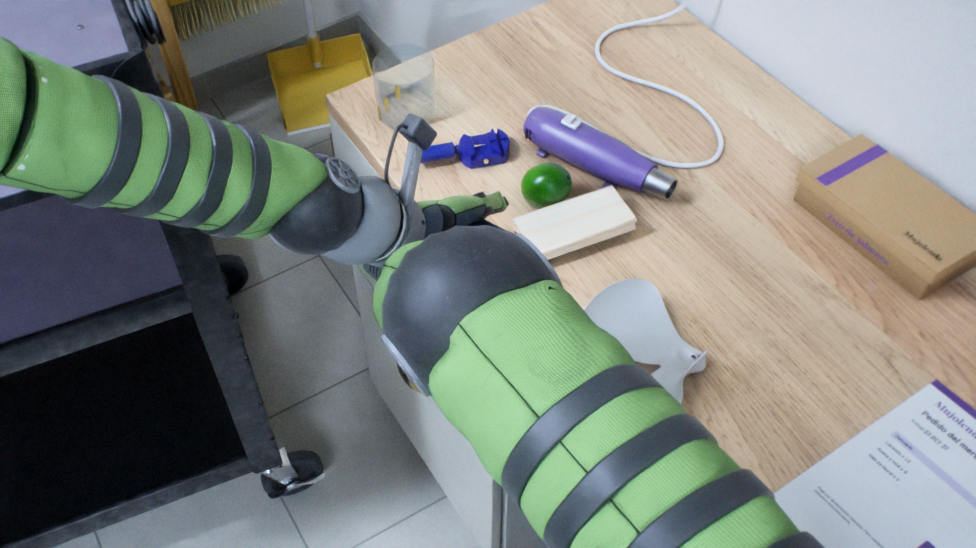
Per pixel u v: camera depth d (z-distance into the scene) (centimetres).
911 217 110.8
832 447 100.4
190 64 253.4
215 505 189.5
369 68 256.1
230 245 229.9
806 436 101.3
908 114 119.3
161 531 187.1
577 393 48.2
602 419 47.2
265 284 222.0
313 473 187.8
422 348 53.5
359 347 209.6
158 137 61.4
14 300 136.8
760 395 104.5
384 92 138.1
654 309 110.4
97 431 178.7
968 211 110.7
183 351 188.2
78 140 57.6
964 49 108.9
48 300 136.3
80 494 171.3
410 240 80.0
